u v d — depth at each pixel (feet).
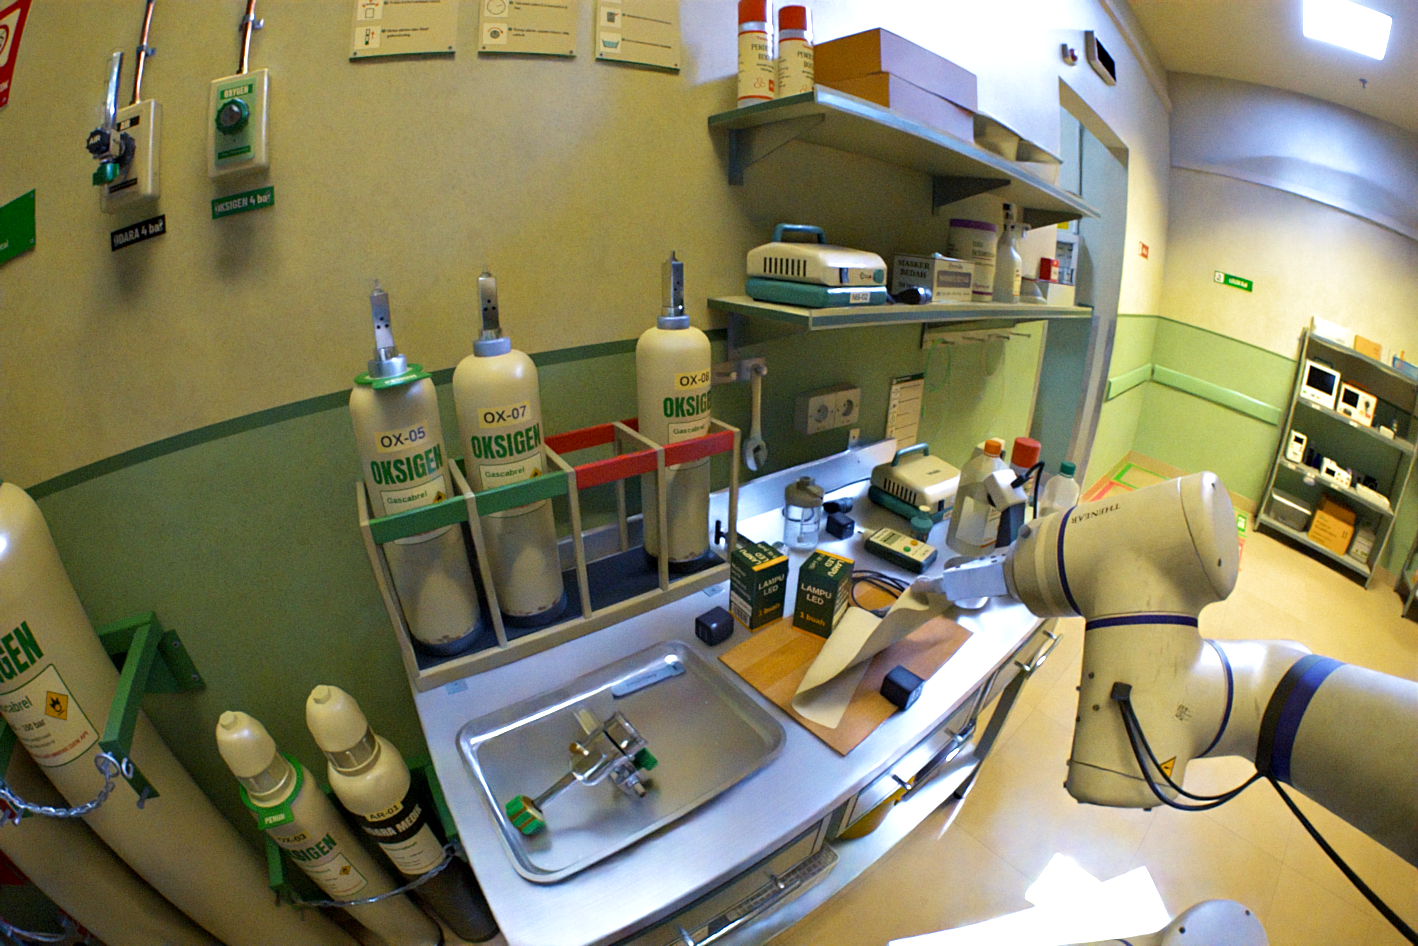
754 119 2.429
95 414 1.363
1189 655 0.898
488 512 2.116
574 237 2.477
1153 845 3.234
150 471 1.614
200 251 1.494
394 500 1.936
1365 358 5.051
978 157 2.745
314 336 1.944
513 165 2.171
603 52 2.140
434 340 2.277
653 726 2.112
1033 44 4.050
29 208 0.799
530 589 2.423
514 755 1.931
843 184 3.291
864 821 3.313
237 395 1.804
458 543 2.216
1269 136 5.988
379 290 1.754
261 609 2.125
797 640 2.585
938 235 4.040
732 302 2.853
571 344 2.680
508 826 1.624
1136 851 3.250
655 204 2.644
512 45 1.900
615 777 1.761
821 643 2.559
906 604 1.946
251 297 1.711
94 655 1.229
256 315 1.752
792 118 2.353
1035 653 3.157
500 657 2.377
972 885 3.443
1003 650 2.431
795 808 1.739
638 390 2.645
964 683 2.256
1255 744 0.739
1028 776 4.400
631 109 2.360
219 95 1.175
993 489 1.567
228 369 1.744
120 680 1.310
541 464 2.296
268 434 1.945
